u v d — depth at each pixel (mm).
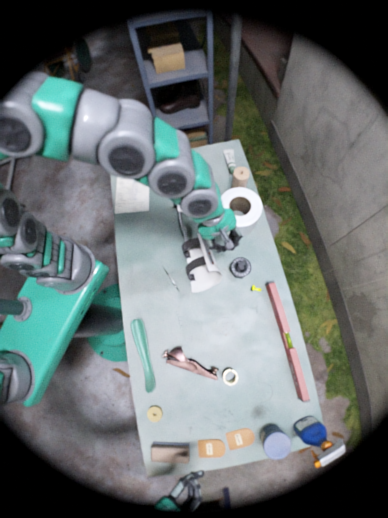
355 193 1041
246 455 633
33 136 224
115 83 2291
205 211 395
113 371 1446
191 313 775
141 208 906
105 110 240
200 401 693
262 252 819
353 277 1185
